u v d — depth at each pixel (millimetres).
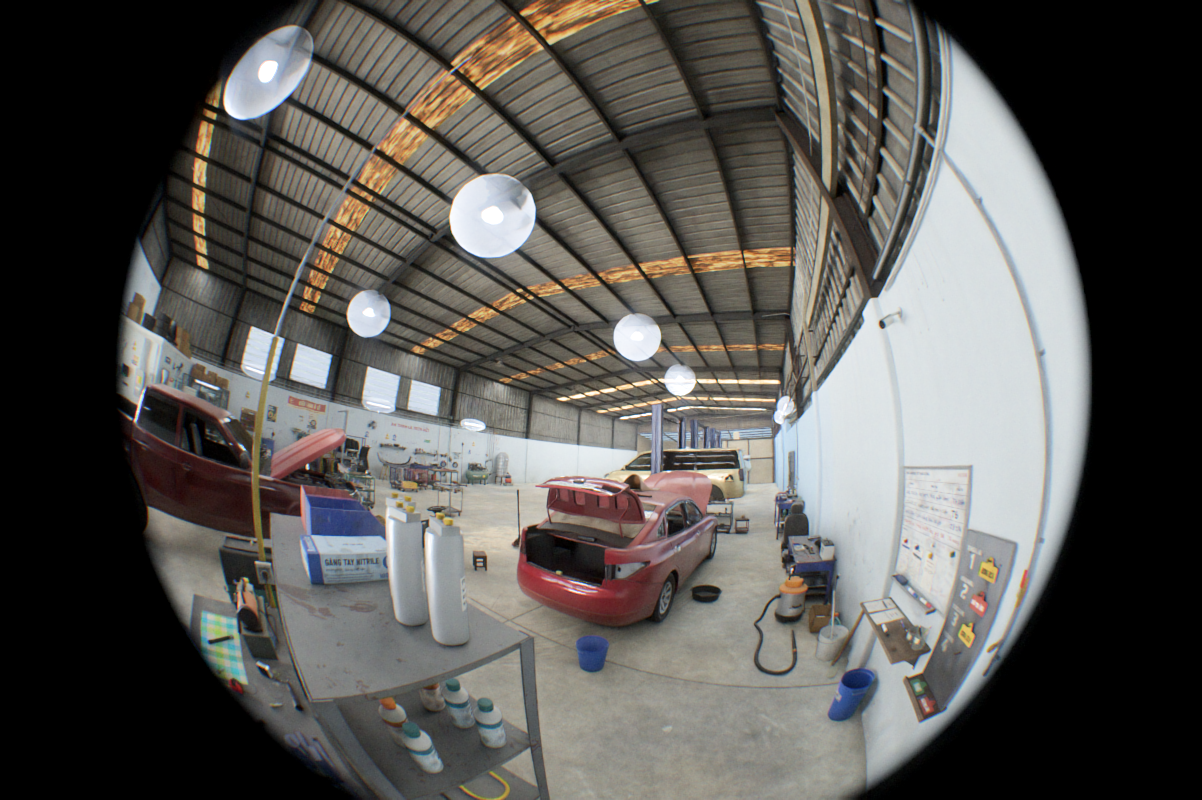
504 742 264
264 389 813
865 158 1110
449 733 248
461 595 344
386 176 4158
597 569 3180
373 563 439
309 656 125
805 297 4661
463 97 2768
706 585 3423
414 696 328
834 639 1324
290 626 152
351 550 415
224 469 1165
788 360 10062
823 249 2671
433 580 329
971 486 503
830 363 3583
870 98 748
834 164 1587
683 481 5586
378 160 3685
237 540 593
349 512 541
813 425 4755
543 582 2572
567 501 3374
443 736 232
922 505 905
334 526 494
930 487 855
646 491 4175
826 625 1744
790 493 6863
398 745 145
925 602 544
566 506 3367
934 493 803
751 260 6083
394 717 186
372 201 4799
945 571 506
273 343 866
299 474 2865
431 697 320
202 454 1298
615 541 2730
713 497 8423
